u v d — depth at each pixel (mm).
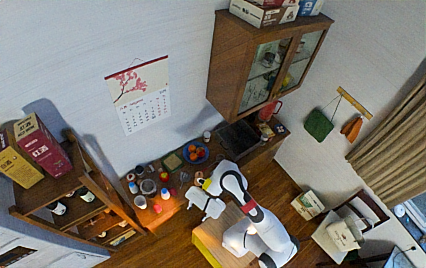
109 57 795
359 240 1544
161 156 1657
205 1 876
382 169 1350
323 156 1965
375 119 1359
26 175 686
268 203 2385
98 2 602
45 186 753
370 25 1103
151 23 804
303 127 2044
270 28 880
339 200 1985
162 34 880
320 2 1048
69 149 881
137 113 1140
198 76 1247
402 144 1144
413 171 1118
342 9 1209
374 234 1700
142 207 1336
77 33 632
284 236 793
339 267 1954
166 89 1152
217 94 1277
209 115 1660
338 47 1380
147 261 1838
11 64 526
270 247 806
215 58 1125
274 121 2025
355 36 1229
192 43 1028
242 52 928
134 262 1808
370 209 1667
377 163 1366
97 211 1056
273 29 878
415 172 1113
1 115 603
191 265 1879
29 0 441
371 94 1314
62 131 879
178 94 1254
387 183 1336
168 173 1572
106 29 698
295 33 1001
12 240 678
